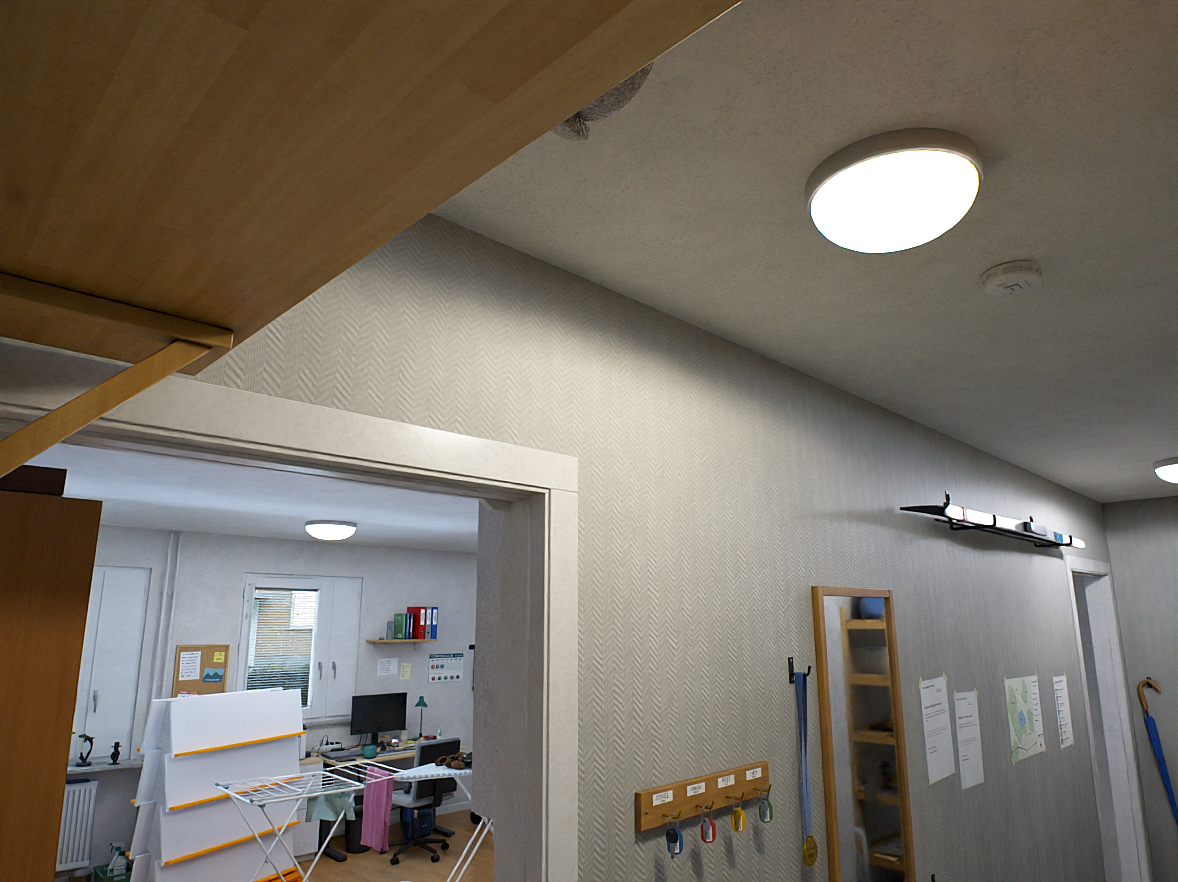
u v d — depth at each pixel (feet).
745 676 5.363
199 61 1.270
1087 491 13.275
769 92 3.120
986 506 9.676
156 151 1.518
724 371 5.835
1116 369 6.629
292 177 1.618
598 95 1.366
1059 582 11.570
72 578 3.640
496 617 5.492
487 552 5.695
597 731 4.281
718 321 5.573
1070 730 10.749
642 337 5.185
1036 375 6.806
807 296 5.133
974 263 4.635
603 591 4.505
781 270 4.747
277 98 1.367
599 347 4.853
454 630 24.590
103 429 2.840
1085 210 4.007
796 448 6.422
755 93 3.127
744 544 5.630
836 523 6.703
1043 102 3.155
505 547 4.486
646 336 5.218
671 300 5.203
